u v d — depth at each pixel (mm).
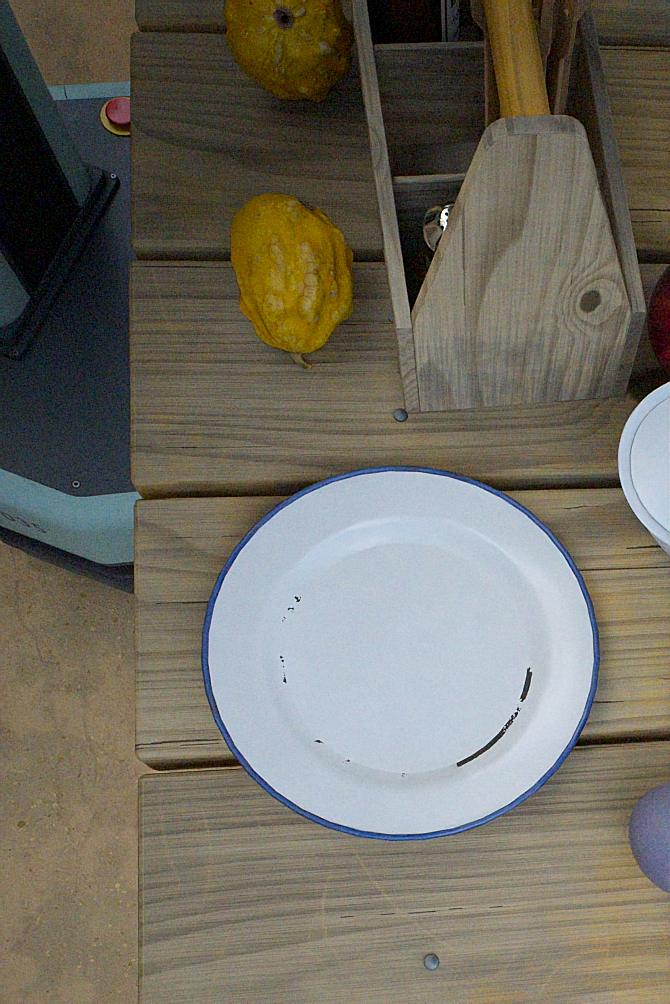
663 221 653
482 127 628
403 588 582
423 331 535
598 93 570
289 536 567
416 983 545
